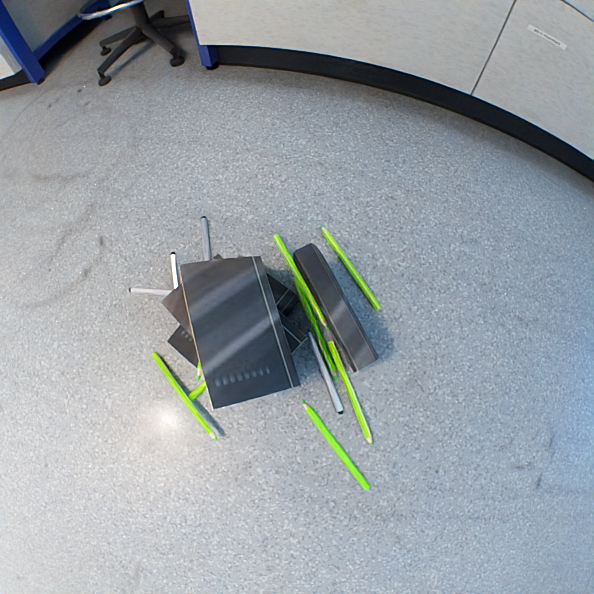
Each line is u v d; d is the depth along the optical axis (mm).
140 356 502
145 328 515
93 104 691
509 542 391
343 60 618
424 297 523
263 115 641
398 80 625
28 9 521
